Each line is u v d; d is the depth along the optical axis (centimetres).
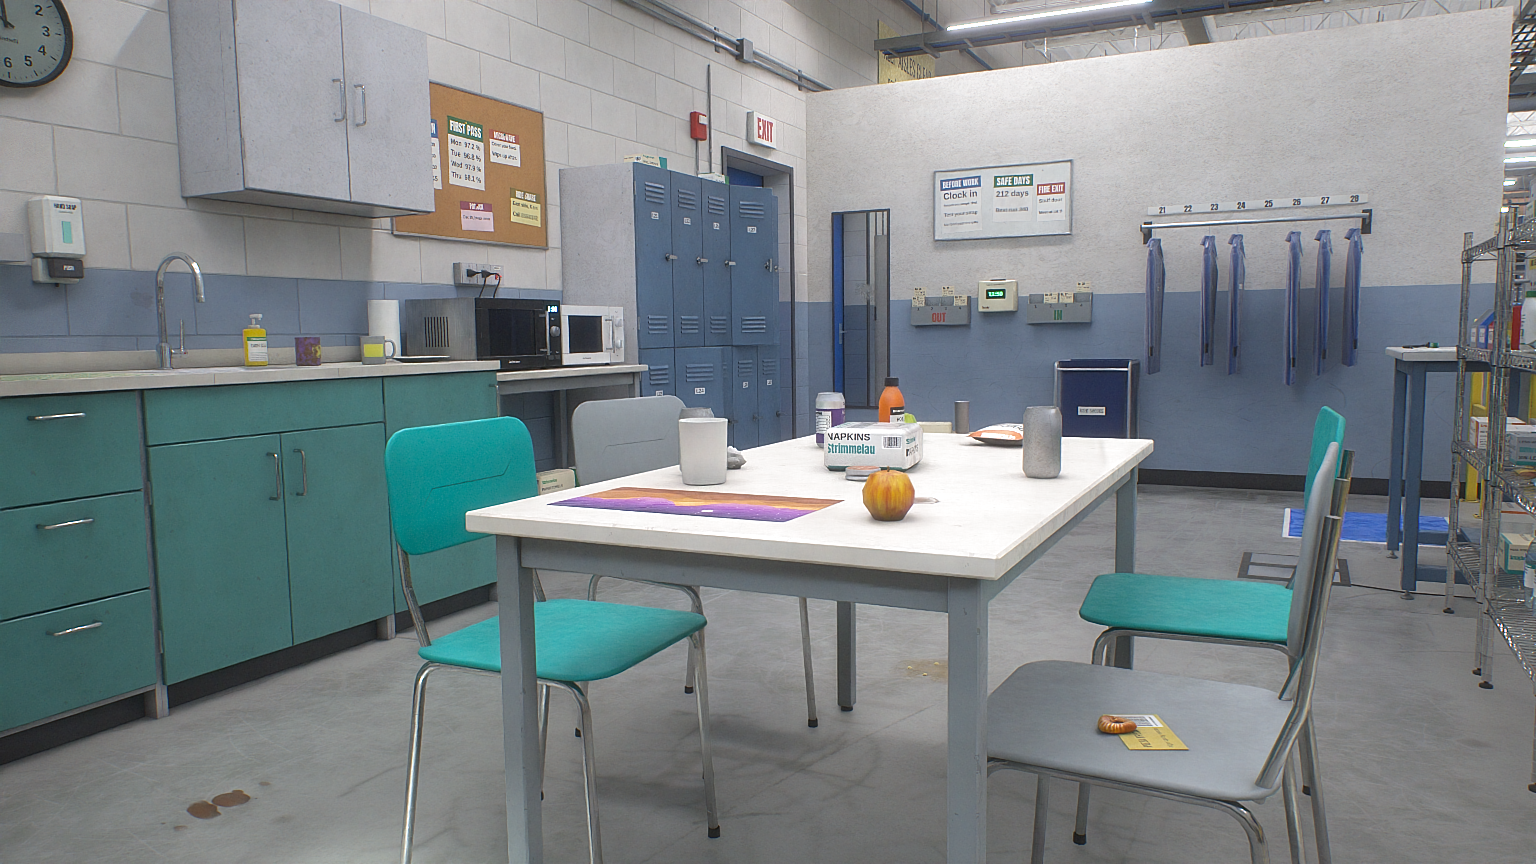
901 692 295.6
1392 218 609.2
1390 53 601.8
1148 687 162.9
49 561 255.0
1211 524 540.8
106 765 252.3
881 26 887.7
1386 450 621.8
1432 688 292.9
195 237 348.4
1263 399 648.4
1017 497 164.0
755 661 325.4
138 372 301.6
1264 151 635.0
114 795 235.5
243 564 301.8
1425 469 614.0
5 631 246.8
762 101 703.4
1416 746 252.8
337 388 329.3
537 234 500.6
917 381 746.0
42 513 253.2
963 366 730.1
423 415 361.7
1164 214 663.3
